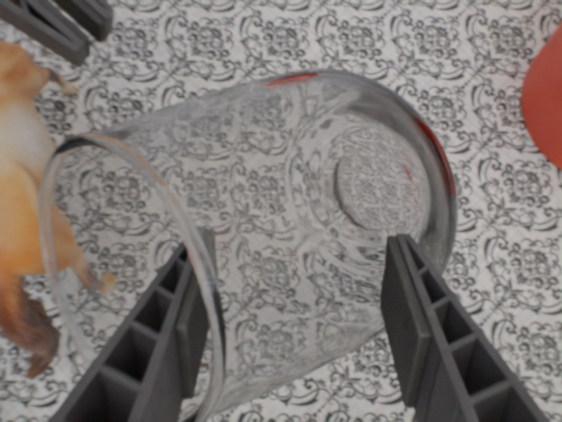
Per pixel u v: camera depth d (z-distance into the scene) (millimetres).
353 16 377
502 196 351
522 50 372
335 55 371
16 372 329
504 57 371
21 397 326
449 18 377
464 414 64
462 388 67
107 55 371
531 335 333
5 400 325
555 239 345
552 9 378
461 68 369
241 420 323
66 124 361
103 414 72
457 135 359
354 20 376
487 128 360
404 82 367
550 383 328
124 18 377
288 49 372
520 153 357
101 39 125
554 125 320
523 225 347
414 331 81
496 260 343
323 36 374
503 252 344
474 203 350
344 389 327
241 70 369
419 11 378
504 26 376
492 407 69
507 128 360
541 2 379
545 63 319
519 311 336
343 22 376
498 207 350
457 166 355
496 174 354
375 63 370
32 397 326
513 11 378
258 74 368
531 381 328
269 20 376
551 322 335
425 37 374
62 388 327
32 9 111
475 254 343
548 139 335
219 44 373
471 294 338
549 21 376
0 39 373
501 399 69
